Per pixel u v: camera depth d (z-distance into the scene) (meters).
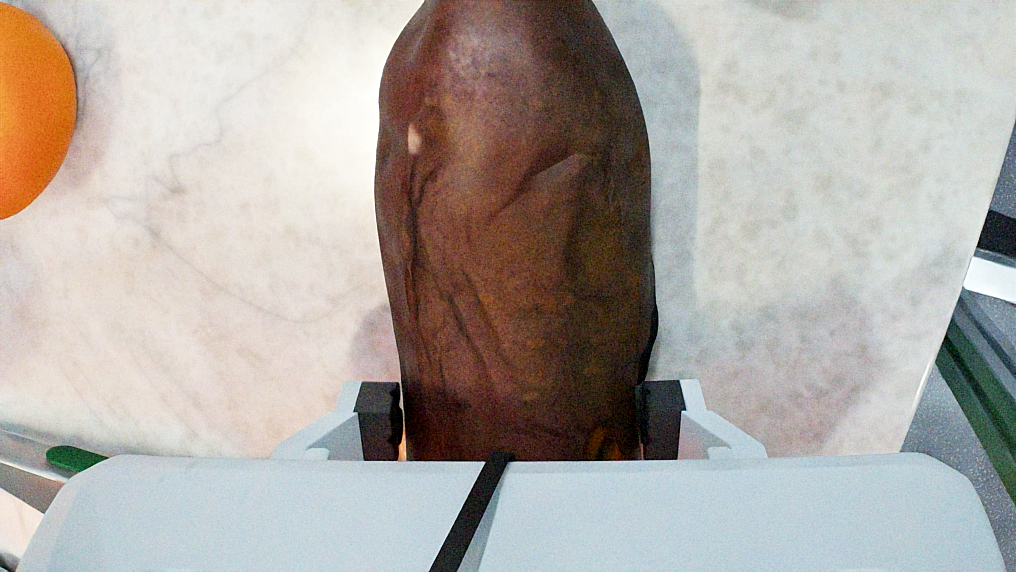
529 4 0.201
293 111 0.273
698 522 0.184
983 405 0.552
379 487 0.196
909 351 0.258
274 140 0.277
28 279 0.310
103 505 0.190
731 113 0.249
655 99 0.252
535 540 0.181
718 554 0.175
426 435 0.239
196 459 0.206
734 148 0.251
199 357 0.305
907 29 0.232
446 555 0.162
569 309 0.223
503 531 0.183
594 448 0.237
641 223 0.230
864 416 0.266
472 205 0.208
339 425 0.232
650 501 0.190
